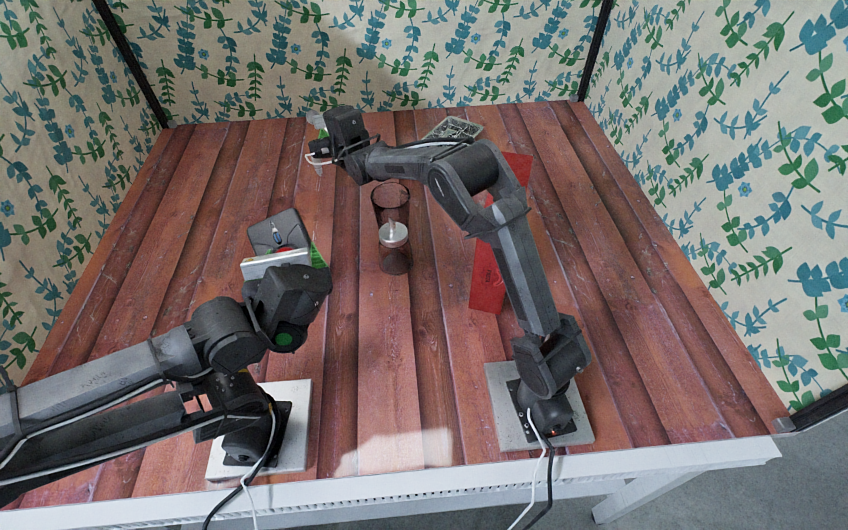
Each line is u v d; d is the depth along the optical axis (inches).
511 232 19.36
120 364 16.56
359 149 29.02
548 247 35.63
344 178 42.19
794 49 24.07
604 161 43.11
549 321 21.12
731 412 26.35
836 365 23.13
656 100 36.88
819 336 23.96
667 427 25.84
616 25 42.25
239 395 20.78
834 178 22.44
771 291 26.85
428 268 34.41
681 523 52.51
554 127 47.31
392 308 31.94
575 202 39.19
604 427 25.91
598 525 52.56
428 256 35.25
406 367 28.78
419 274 34.02
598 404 26.85
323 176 42.47
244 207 39.69
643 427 25.87
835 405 22.59
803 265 24.57
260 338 18.96
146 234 37.63
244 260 22.56
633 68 39.93
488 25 43.89
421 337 30.26
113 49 41.08
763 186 26.82
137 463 25.12
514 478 24.28
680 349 29.23
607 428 25.87
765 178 26.63
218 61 44.30
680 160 34.41
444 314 31.49
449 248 35.78
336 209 39.25
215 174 43.04
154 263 35.37
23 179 30.00
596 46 45.95
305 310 19.79
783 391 26.57
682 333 30.04
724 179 29.96
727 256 30.25
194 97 47.00
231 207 39.73
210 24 41.58
